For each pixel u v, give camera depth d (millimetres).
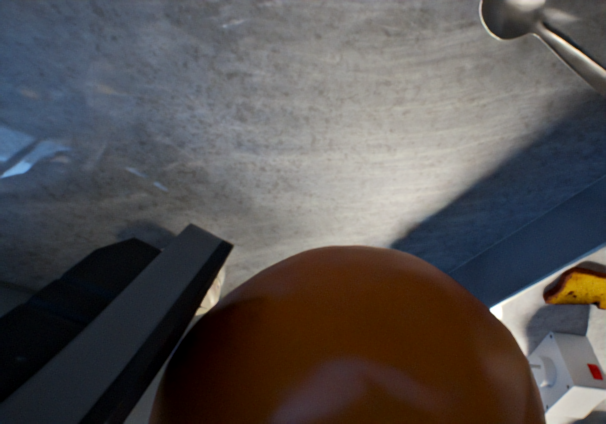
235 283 500
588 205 419
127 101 355
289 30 325
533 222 456
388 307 59
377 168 407
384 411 51
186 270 55
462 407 55
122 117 364
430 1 317
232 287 504
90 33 322
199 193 416
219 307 68
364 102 364
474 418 55
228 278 494
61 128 368
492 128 386
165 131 373
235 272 488
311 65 342
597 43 343
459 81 357
